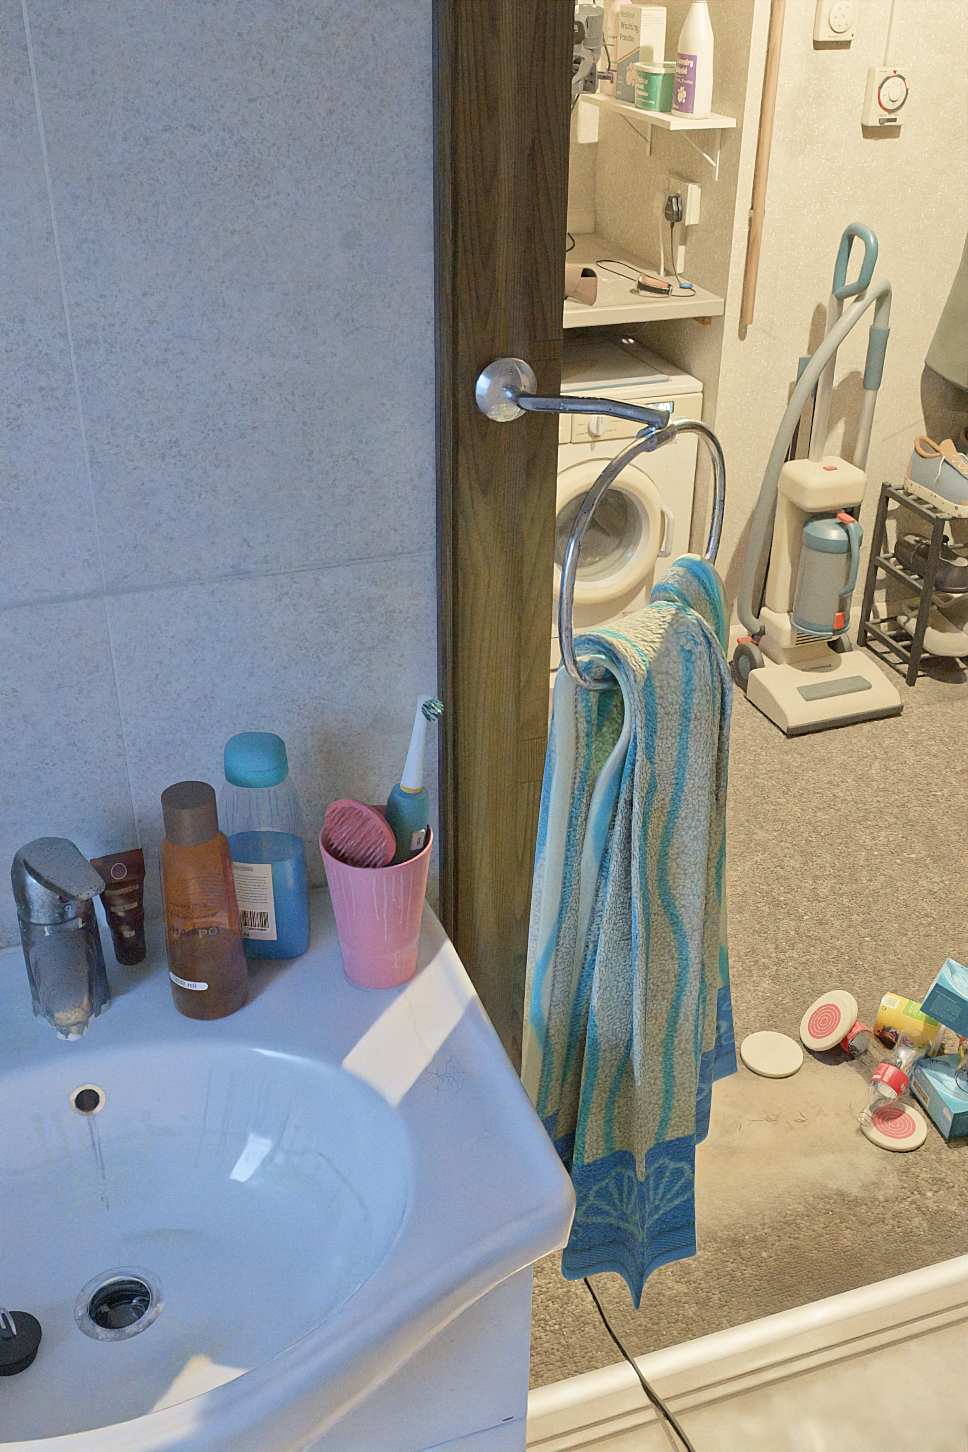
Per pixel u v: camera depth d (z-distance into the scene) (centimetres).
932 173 309.6
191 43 88.0
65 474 98.4
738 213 299.2
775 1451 174.7
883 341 306.8
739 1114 223.1
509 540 111.1
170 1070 106.9
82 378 95.6
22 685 104.9
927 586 331.6
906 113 300.7
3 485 97.3
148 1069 106.6
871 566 352.3
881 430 338.0
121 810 112.8
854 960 255.8
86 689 106.7
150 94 88.7
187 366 97.6
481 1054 105.4
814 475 311.6
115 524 101.3
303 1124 106.3
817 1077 230.3
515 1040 140.0
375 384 102.6
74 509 99.8
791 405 302.5
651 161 331.4
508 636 115.4
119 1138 107.1
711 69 286.7
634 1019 110.4
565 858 105.8
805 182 300.8
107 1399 93.9
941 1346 187.7
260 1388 81.3
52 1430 91.5
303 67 90.8
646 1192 121.3
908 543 344.2
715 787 110.8
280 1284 101.3
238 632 108.6
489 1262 89.7
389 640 113.3
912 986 249.8
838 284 299.2
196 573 105.1
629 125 339.3
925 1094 224.0
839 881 276.4
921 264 319.7
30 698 105.6
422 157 95.9
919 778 309.1
